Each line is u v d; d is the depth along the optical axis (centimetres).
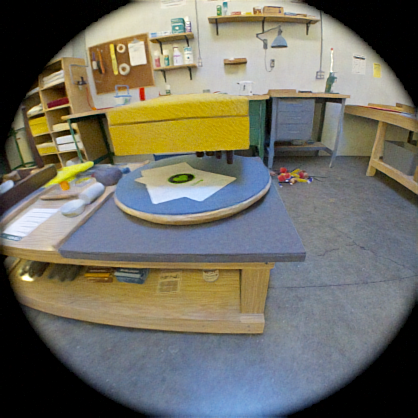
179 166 83.5
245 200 55.1
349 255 113.0
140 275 83.3
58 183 90.5
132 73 245.8
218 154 89.8
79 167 102.6
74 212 63.2
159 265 56.1
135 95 262.9
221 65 239.8
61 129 240.3
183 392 60.5
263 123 208.3
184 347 75.2
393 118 164.0
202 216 51.1
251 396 58.3
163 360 70.7
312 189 193.3
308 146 259.3
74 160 272.2
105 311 73.6
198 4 201.9
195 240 49.4
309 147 259.9
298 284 98.9
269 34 217.1
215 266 55.0
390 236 123.7
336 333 74.7
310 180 209.4
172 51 233.0
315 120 267.7
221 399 58.1
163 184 67.2
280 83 246.7
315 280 100.0
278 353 70.9
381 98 241.8
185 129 52.3
